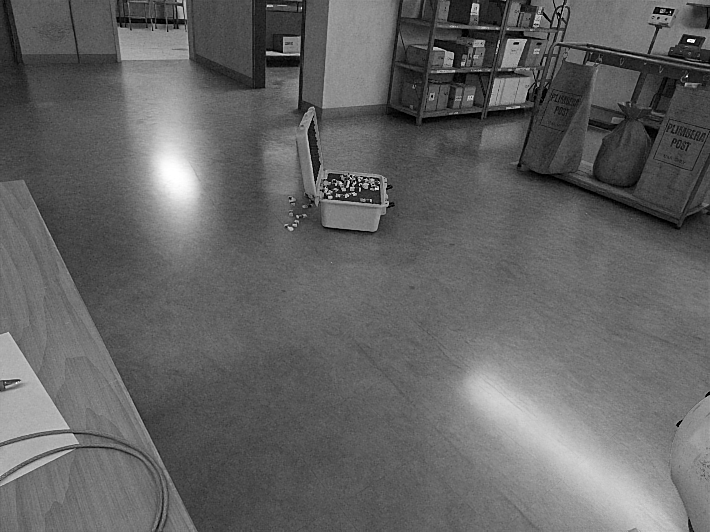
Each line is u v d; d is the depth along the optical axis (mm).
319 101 4847
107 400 564
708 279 2741
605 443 1651
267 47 7472
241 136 4156
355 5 4546
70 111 4311
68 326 666
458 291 2383
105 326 1917
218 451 1480
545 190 3732
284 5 6619
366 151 4129
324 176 2999
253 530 1284
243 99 5275
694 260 2934
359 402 1705
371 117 5133
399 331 2069
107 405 557
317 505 1361
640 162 3629
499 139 4873
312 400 1692
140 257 2371
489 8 5266
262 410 1633
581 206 3517
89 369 602
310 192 2687
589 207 3516
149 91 5190
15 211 930
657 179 3440
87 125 4021
